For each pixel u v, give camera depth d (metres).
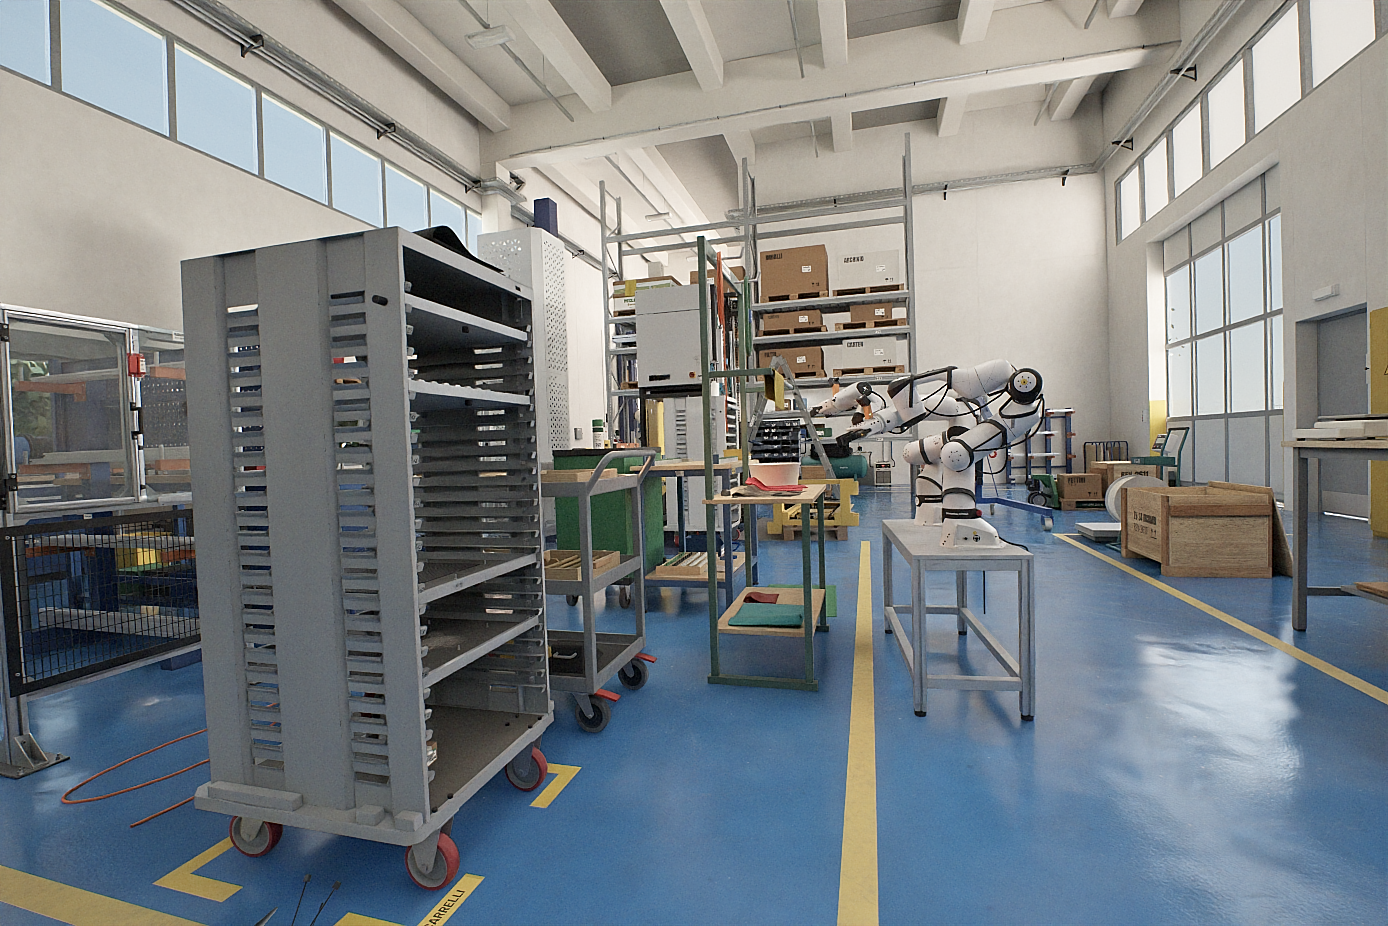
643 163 13.698
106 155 6.060
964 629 2.997
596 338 17.446
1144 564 4.443
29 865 1.441
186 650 2.450
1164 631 2.933
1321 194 6.303
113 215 6.120
